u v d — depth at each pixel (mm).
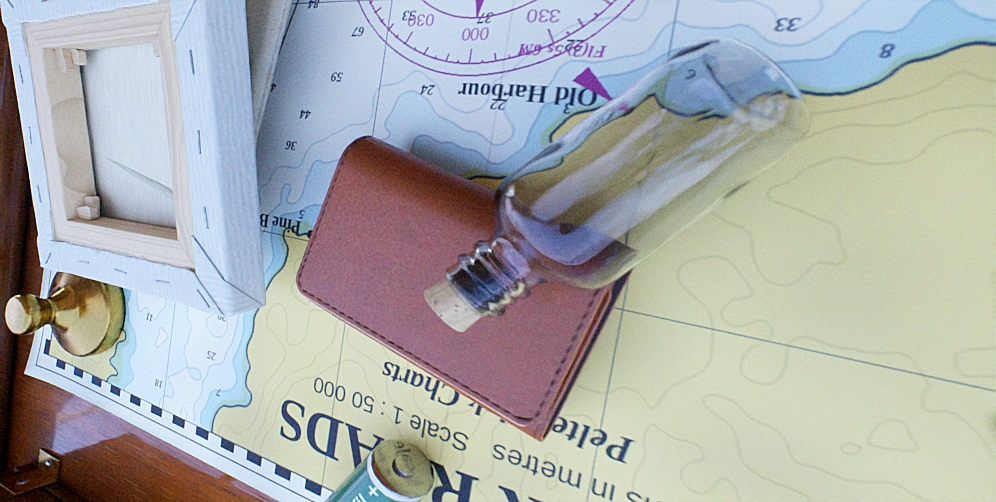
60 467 345
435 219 187
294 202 257
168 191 256
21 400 369
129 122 264
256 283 229
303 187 254
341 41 244
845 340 158
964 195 146
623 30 188
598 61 192
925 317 150
